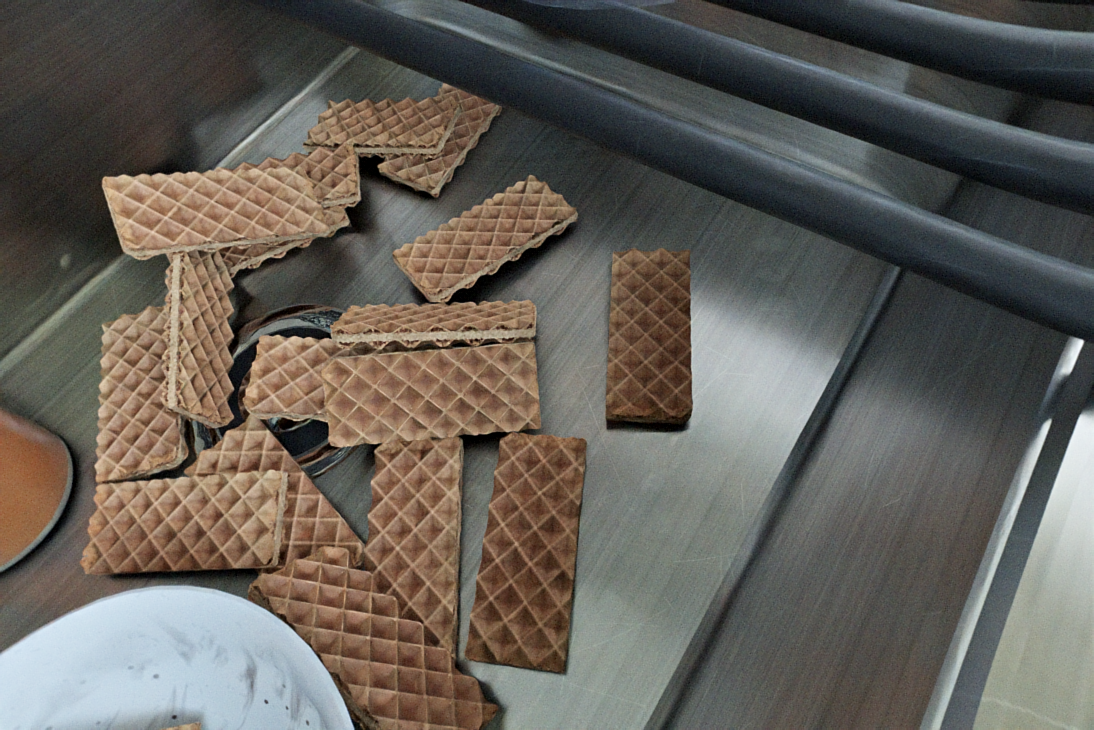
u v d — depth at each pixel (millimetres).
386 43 119
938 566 91
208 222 320
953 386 132
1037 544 77
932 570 92
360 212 386
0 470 280
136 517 291
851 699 94
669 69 113
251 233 329
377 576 276
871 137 101
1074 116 167
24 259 346
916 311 223
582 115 105
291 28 414
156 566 282
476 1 127
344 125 398
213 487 289
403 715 225
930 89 302
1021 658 72
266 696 250
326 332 348
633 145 102
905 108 97
